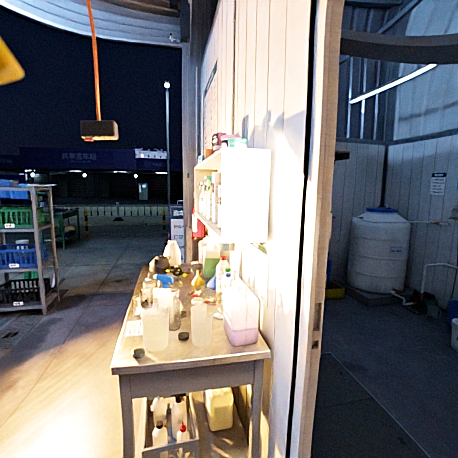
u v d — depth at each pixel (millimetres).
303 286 959
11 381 2206
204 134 3271
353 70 4329
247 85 1509
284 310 1073
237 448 1429
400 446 1715
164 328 1339
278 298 1130
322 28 799
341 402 2020
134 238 8110
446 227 3486
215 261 2067
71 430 1762
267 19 1182
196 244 3996
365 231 3831
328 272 4186
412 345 2772
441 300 3567
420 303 3469
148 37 3531
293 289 990
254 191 1131
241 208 1131
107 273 4904
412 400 2051
